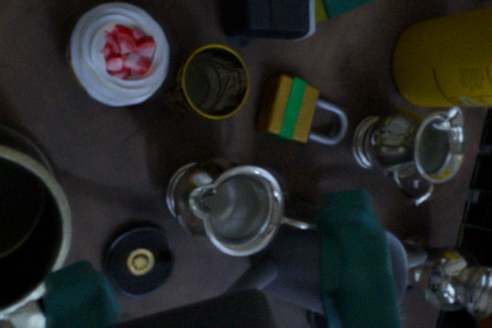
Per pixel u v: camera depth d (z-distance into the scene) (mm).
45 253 270
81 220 362
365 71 478
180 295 405
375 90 487
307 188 457
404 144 422
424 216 536
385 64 490
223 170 349
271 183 339
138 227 378
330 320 132
